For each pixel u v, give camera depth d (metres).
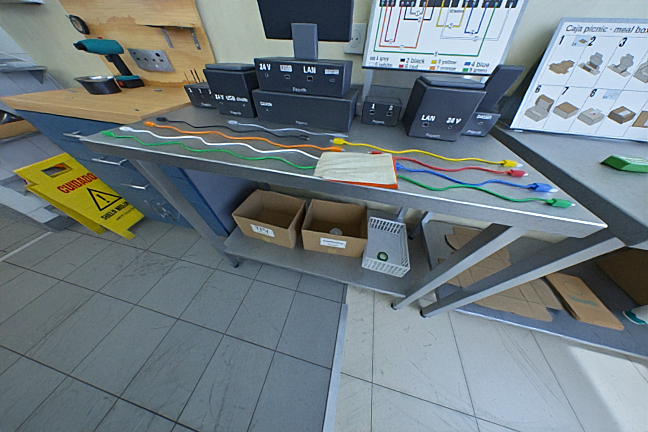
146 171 0.525
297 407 0.685
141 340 0.820
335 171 0.337
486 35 0.483
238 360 0.780
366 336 0.862
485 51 0.494
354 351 0.817
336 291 1.016
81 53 0.939
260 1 0.411
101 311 0.901
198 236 1.268
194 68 0.822
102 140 0.421
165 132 0.471
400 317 0.928
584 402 0.722
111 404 0.674
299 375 0.751
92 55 0.932
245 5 0.650
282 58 0.474
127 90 0.830
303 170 0.352
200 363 0.768
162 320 0.881
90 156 0.818
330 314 0.927
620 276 0.869
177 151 0.393
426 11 0.492
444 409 0.694
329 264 0.901
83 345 0.799
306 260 0.913
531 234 1.113
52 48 0.957
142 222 1.346
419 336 0.869
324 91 0.459
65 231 1.259
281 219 1.116
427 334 0.877
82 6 0.745
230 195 1.064
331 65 0.416
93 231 1.268
